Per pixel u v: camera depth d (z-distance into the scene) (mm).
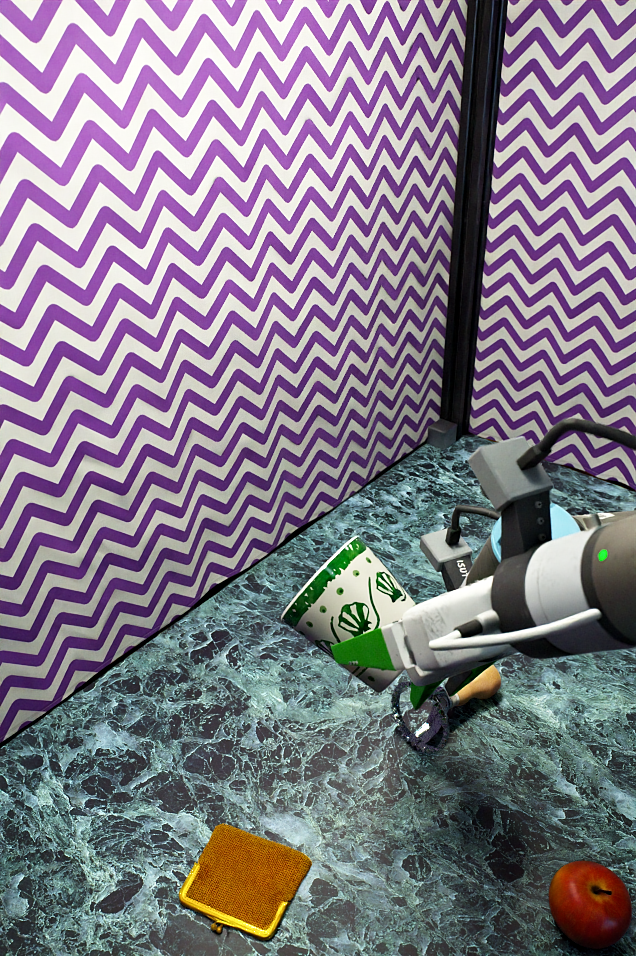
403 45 987
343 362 1116
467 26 1058
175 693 918
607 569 364
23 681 857
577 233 1127
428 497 1246
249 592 1064
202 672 944
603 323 1167
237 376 956
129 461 868
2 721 855
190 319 873
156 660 962
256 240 903
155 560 955
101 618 921
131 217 761
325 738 859
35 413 755
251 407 995
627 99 1012
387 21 948
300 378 1061
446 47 1053
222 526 1042
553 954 667
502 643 390
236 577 2273
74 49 660
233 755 843
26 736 870
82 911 706
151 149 757
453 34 1055
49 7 633
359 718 881
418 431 1364
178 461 930
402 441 1333
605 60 1005
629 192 1062
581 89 1041
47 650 868
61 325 744
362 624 572
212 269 867
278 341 998
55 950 678
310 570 1100
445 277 1255
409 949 673
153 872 735
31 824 780
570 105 1061
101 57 681
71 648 897
